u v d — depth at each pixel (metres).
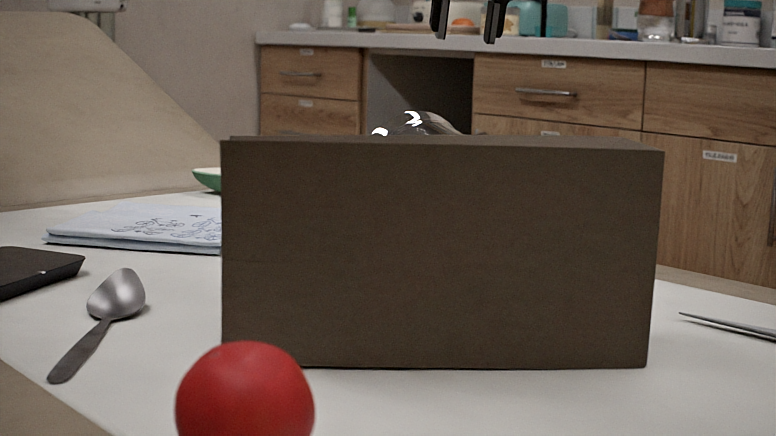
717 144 1.876
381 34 2.505
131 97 1.473
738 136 1.841
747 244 1.852
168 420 0.498
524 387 0.567
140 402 0.521
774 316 0.730
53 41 1.563
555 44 2.110
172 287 0.767
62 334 0.634
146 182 1.270
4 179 1.162
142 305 0.685
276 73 2.881
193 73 2.794
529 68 2.197
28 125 1.296
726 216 1.879
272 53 2.886
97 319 0.673
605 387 0.570
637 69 1.991
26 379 0.549
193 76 2.796
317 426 0.501
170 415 0.505
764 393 0.562
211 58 2.829
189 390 0.404
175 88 2.760
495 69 2.270
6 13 1.606
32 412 0.501
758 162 1.816
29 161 1.217
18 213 1.059
